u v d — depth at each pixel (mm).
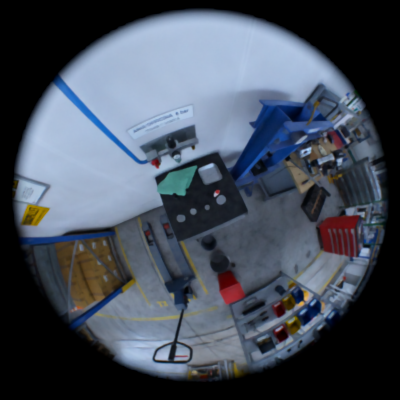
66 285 582
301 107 287
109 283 1039
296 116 325
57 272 583
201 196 757
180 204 748
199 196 757
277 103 271
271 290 1234
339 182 1778
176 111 366
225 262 1413
